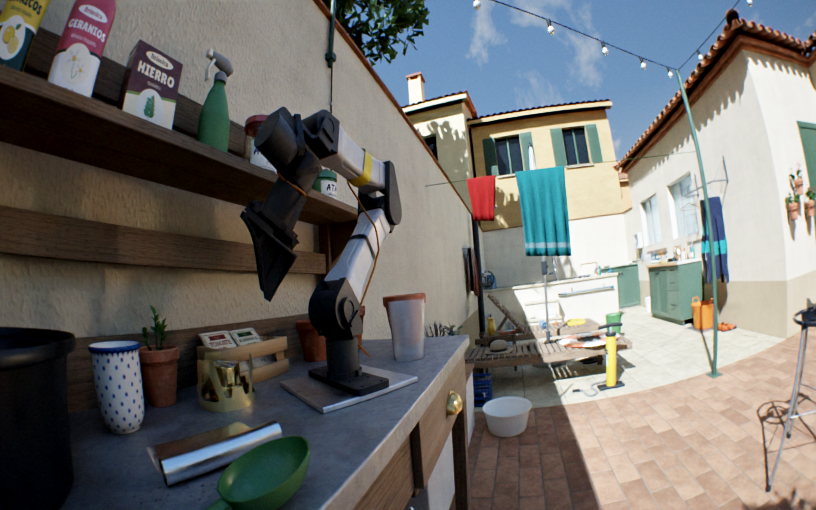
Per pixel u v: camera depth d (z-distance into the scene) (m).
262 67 0.869
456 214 4.409
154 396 0.360
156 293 0.502
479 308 5.524
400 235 2.068
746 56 1.829
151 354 0.359
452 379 0.748
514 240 8.316
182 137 0.404
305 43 1.112
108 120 0.262
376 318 1.598
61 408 0.117
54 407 0.104
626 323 5.065
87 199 0.340
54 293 0.259
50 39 0.175
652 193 5.430
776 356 1.458
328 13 1.260
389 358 0.774
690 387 1.882
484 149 10.672
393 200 0.716
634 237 6.534
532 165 3.967
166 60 0.413
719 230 2.839
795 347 1.322
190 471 0.205
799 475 0.393
